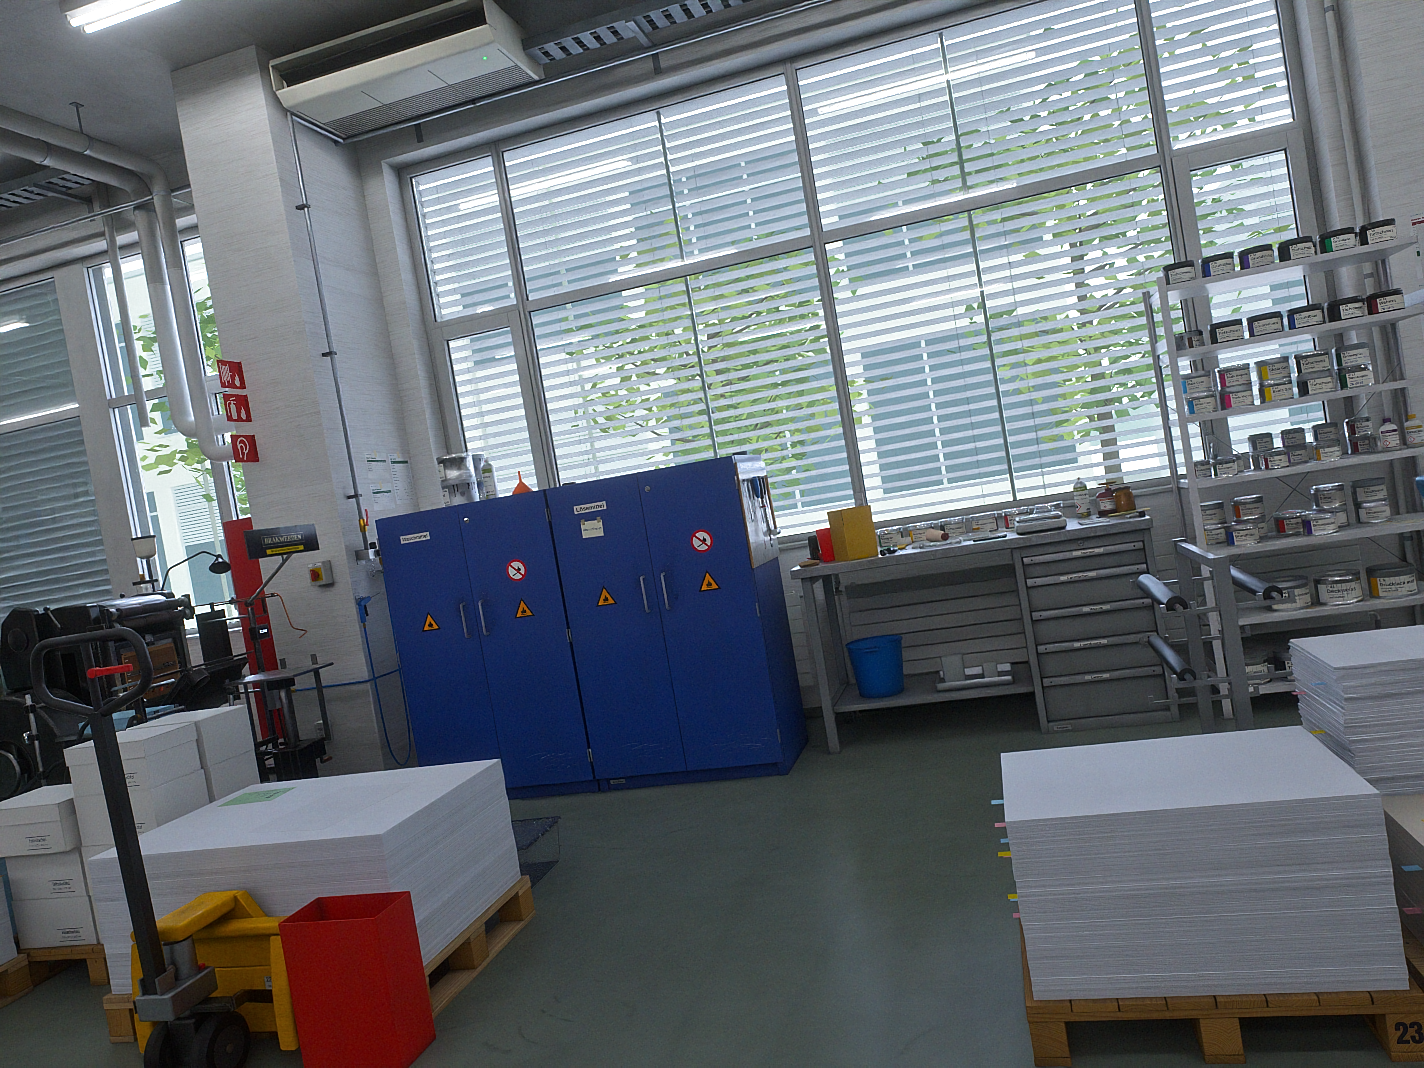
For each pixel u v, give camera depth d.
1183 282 4.240
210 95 5.402
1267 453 4.276
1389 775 2.277
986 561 5.326
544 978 2.928
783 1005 2.547
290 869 2.803
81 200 6.527
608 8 5.565
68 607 4.650
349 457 5.465
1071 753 2.503
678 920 3.178
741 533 4.520
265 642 5.642
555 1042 2.554
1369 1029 2.059
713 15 5.488
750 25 5.442
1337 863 1.966
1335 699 2.350
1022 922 2.128
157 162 6.458
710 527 4.555
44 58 5.113
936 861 3.302
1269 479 4.956
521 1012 2.744
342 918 2.728
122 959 2.975
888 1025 2.374
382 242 6.093
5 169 6.300
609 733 4.751
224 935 2.717
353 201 5.976
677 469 4.575
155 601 4.896
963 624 5.277
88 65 5.250
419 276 6.234
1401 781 2.283
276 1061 2.701
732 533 4.531
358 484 5.593
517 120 5.818
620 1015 2.636
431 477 6.121
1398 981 1.953
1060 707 4.541
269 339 5.416
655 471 4.602
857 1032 2.366
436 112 5.698
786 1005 2.545
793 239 5.635
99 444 6.934
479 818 3.208
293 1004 2.593
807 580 4.774
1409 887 2.116
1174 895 2.046
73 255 6.791
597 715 4.760
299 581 5.476
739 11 5.451
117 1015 2.971
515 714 4.869
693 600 4.600
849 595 5.418
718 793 4.478
